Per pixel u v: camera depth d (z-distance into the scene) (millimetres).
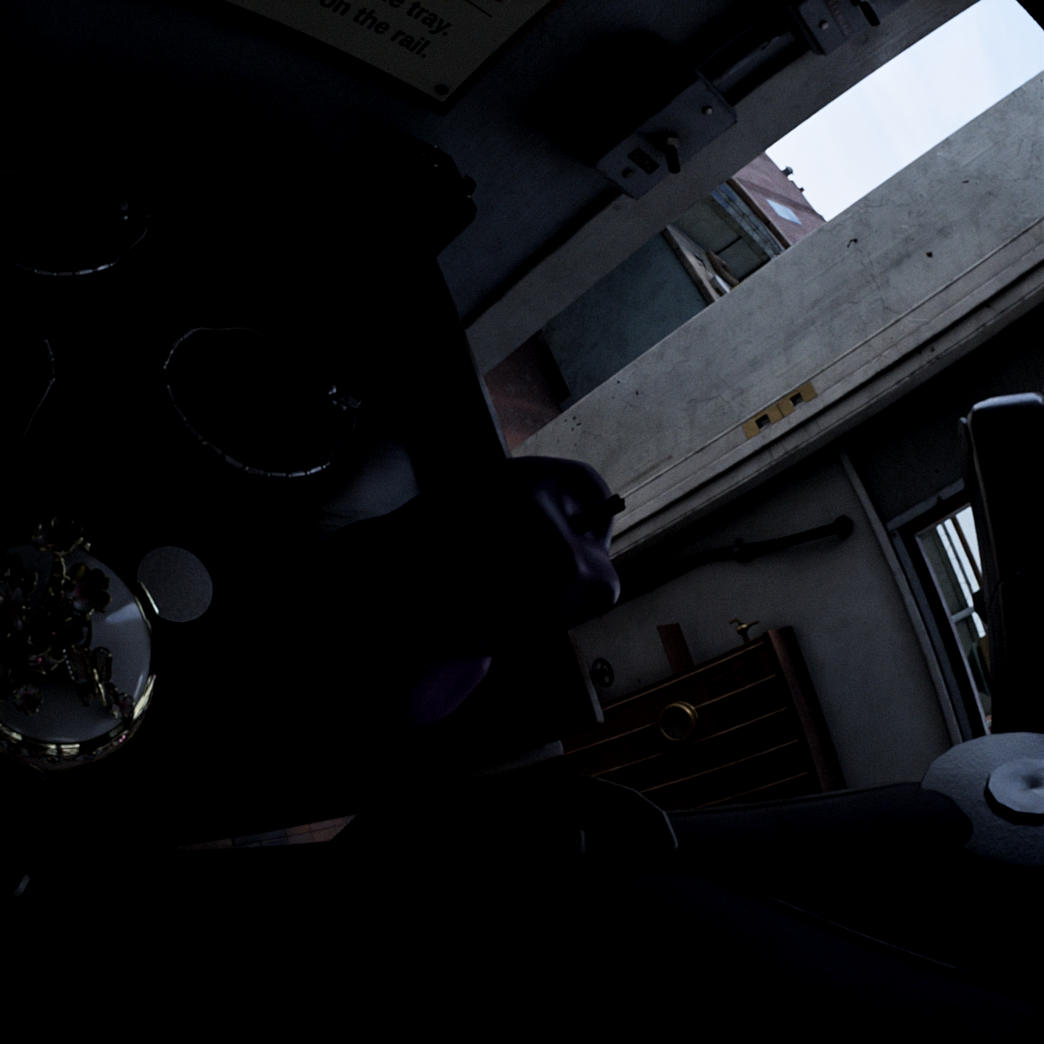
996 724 234
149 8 254
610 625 1615
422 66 343
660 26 348
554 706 330
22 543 161
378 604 258
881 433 1172
